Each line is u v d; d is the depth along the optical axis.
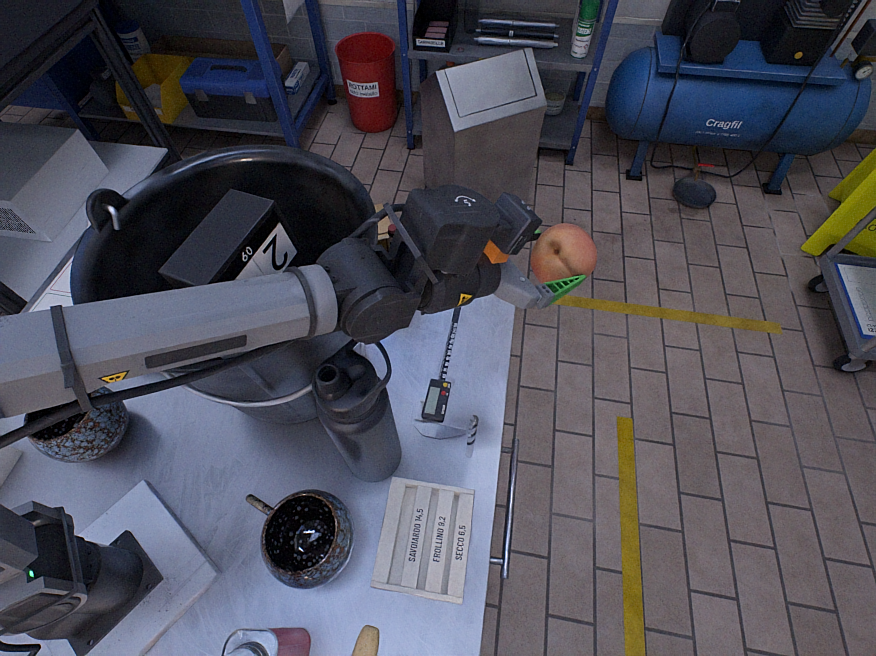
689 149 2.263
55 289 0.781
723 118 1.866
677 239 1.951
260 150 0.569
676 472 1.435
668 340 1.688
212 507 0.594
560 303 1.785
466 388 0.677
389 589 0.519
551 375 1.622
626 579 1.281
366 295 0.356
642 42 2.066
